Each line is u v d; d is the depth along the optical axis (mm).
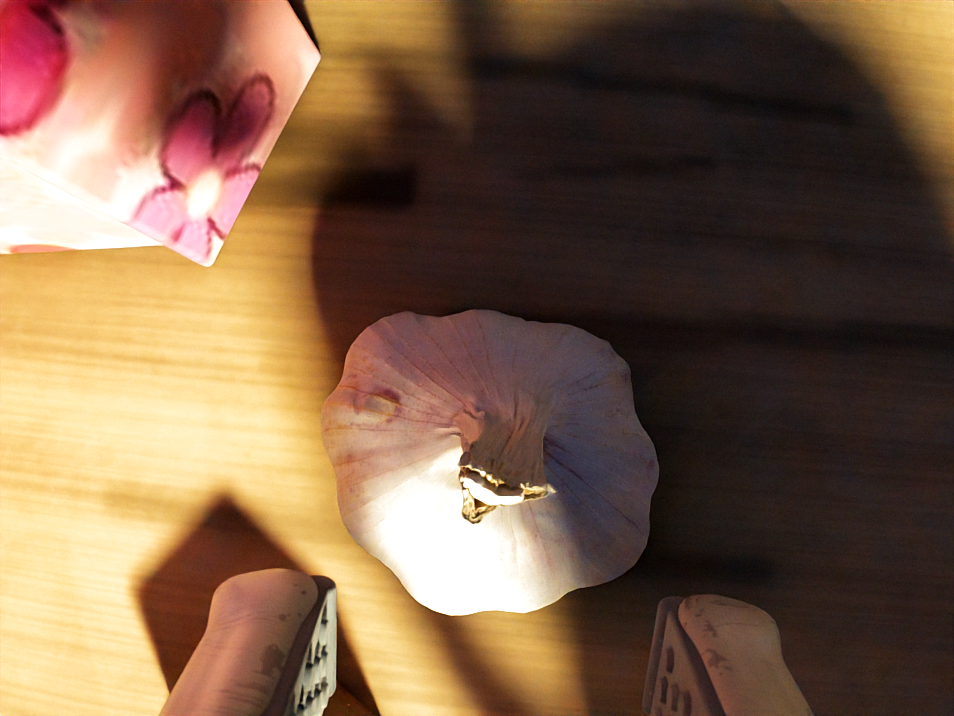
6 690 191
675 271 188
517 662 182
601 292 189
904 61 188
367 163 197
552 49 196
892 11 190
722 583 180
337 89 199
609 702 179
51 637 192
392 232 194
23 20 110
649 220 190
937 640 174
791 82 190
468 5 199
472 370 145
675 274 188
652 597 181
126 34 132
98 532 193
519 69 196
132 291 199
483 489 111
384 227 195
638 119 192
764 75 191
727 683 87
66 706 189
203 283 197
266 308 195
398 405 148
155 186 160
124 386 196
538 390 141
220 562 190
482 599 150
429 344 153
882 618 176
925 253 183
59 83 123
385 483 144
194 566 190
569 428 144
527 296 190
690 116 191
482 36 198
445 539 143
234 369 194
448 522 142
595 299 189
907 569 177
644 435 156
